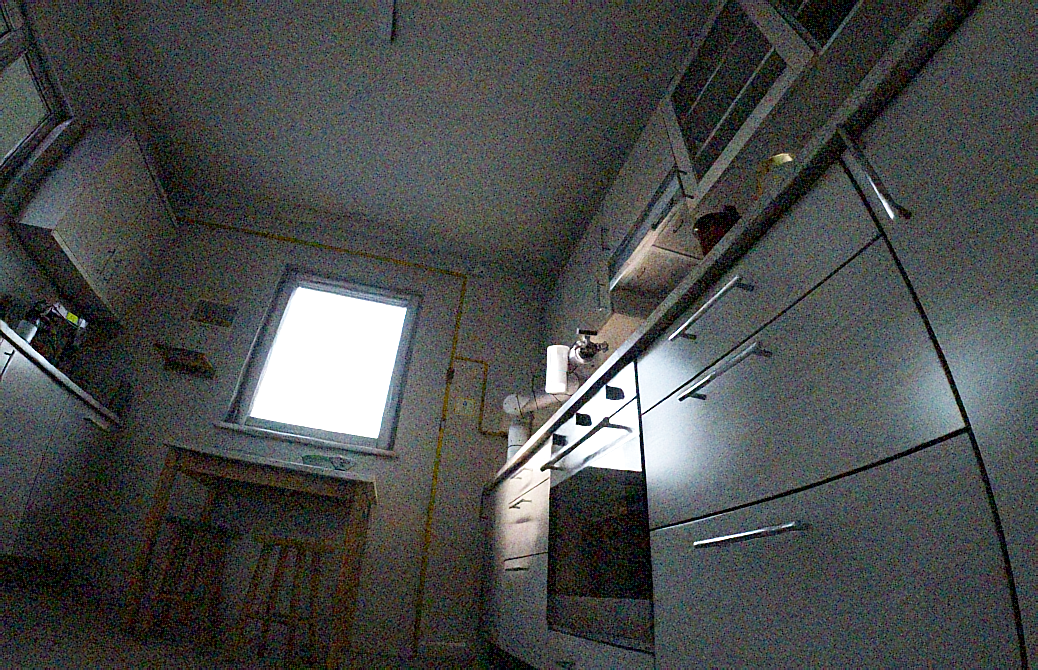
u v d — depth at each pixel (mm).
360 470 2238
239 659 1229
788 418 543
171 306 2295
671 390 836
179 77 1964
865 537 396
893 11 763
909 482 364
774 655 460
